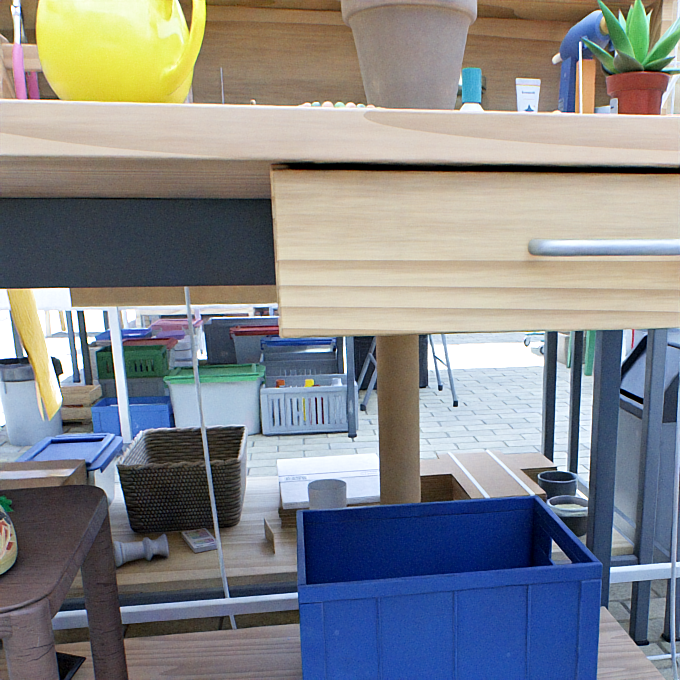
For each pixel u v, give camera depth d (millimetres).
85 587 888
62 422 3607
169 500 1671
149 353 3859
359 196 557
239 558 1557
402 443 1512
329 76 1146
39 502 828
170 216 1114
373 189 557
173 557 1563
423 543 1316
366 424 3558
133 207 1103
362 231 563
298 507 1696
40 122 500
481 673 1076
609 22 728
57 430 3267
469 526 1323
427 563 1326
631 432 1953
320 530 1278
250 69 1125
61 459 1711
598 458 1321
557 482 1765
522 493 1724
